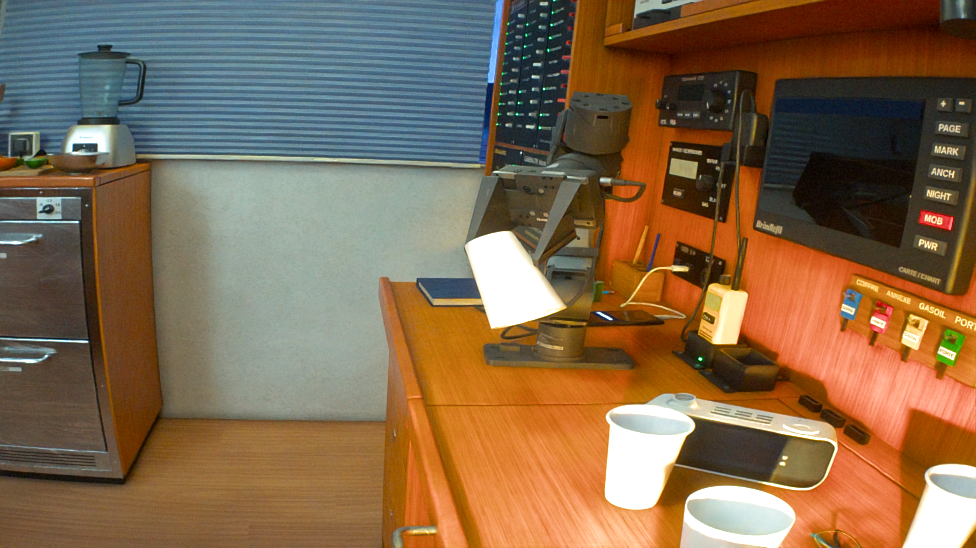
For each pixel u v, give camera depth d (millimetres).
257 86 1931
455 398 845
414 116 2029
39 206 1481
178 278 2100
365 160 2039
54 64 1792
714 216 1184
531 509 603
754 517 480
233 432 2189
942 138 649
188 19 1824
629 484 598
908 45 720
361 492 1894
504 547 541
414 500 1087
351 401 2331
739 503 485
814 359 917
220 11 1832
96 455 1716
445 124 2052
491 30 1977
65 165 1524
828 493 644
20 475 1731
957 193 632
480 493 626
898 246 721
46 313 1568
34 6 1709
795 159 910
